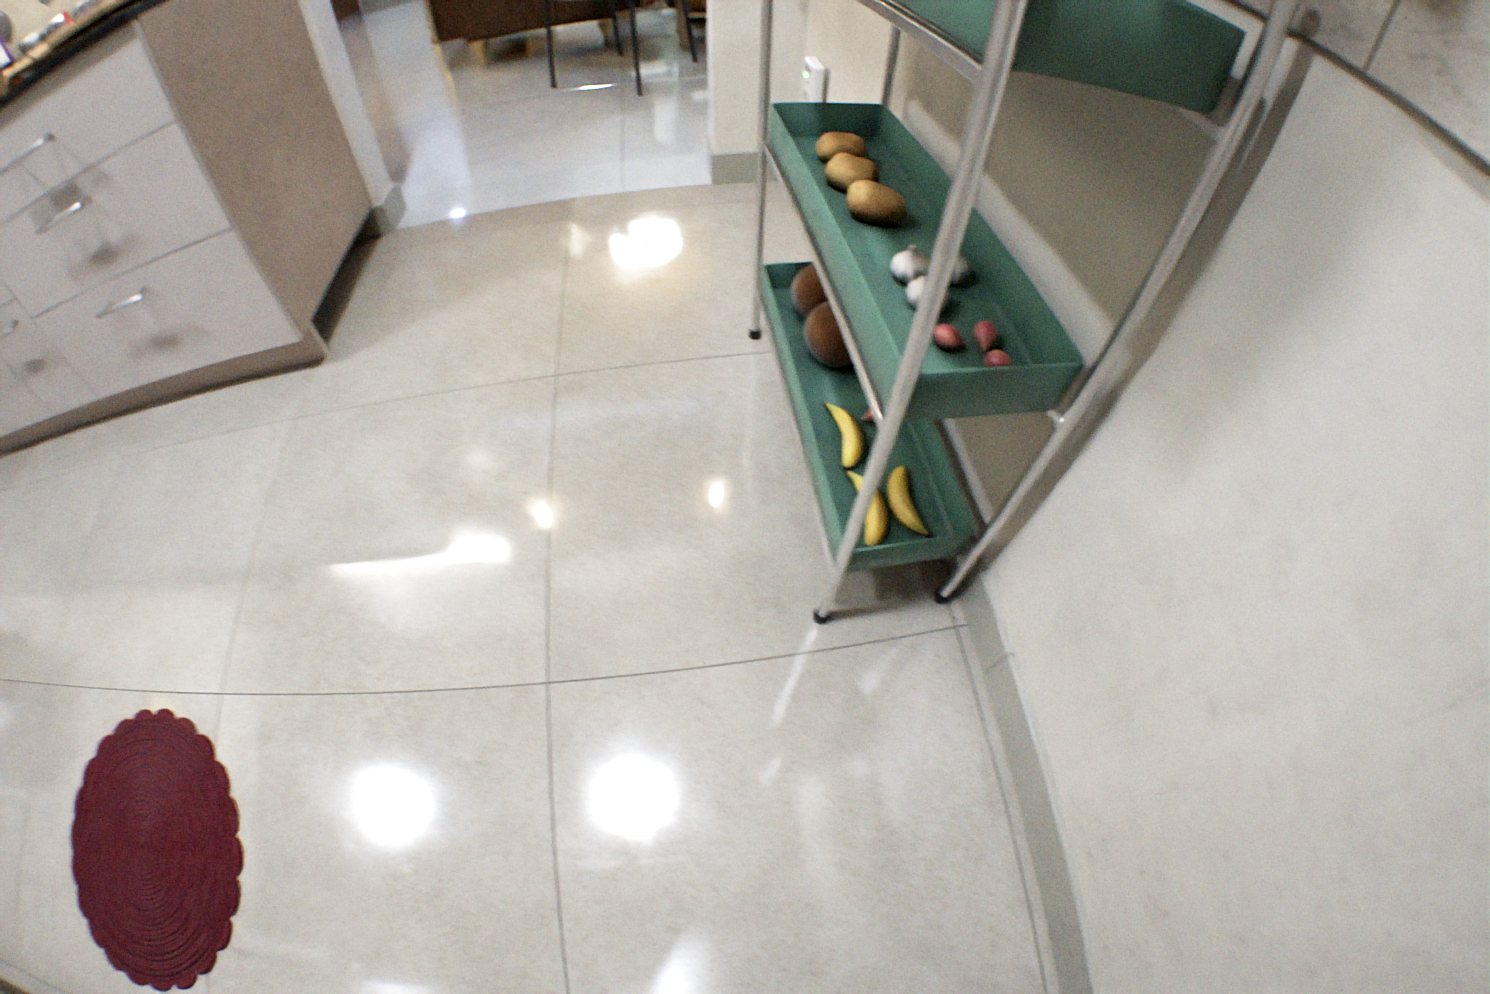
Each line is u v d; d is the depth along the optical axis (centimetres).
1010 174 57.3
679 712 76.5
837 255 56.7
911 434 86.9
